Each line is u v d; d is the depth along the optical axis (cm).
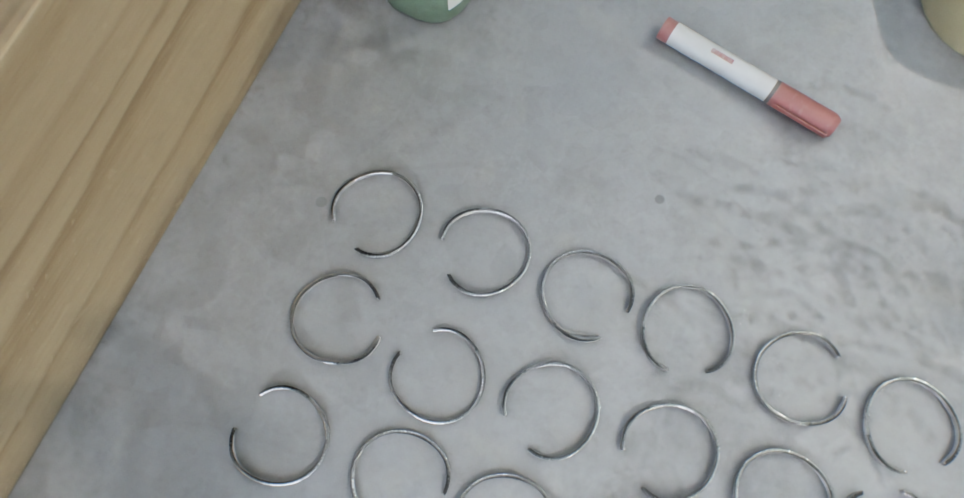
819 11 54.3
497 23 53.8
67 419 46.7
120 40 37.4
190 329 48.1
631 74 52.9
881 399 47.4
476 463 46.2
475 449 46.4
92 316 45.7
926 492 46.0
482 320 48.4
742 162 51.3
